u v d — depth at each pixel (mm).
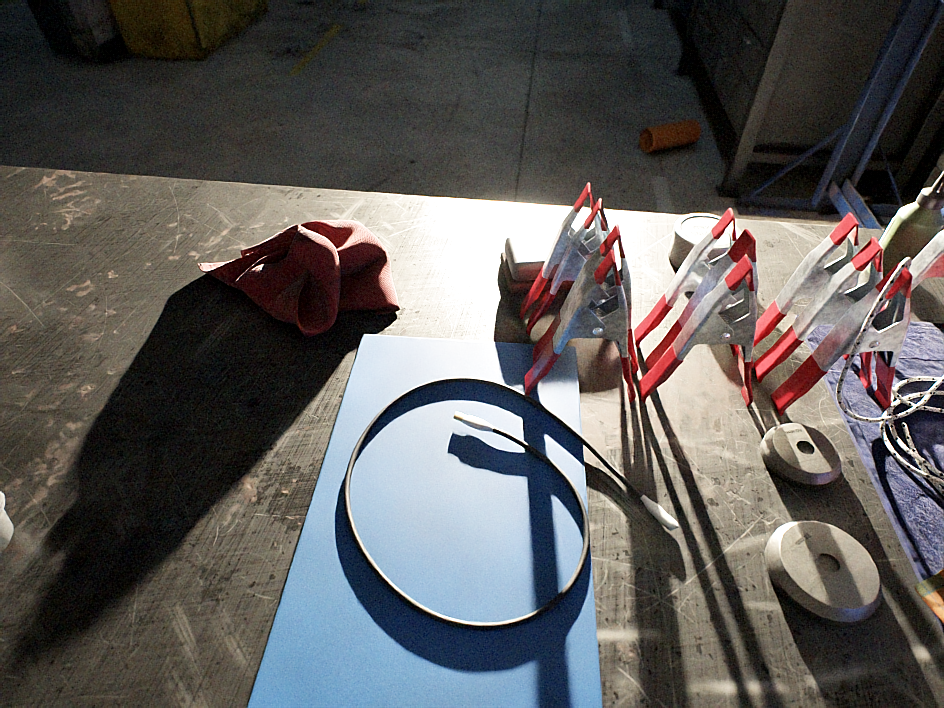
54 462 477
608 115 3103
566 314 480
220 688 361
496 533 435
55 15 3507
